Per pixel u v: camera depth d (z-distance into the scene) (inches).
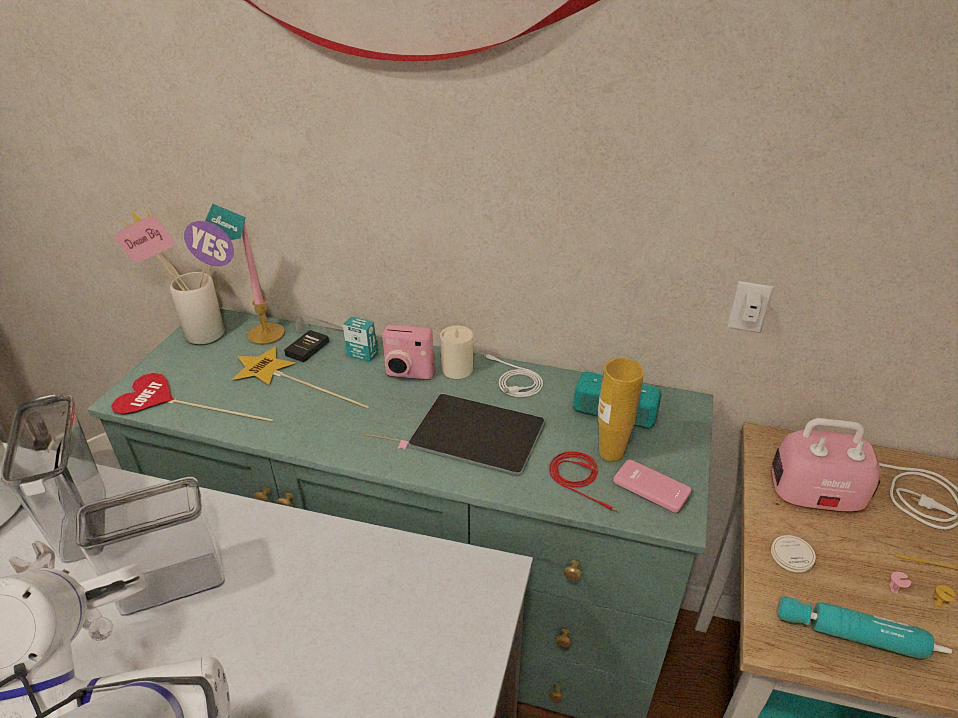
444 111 55.32
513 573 51.26
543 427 59.27
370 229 63.72
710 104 49.54
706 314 59.32
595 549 53.30
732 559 70.71
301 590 49.88
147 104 62.44
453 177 58.45
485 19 50.40
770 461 59.46
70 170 69.47
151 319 78.91
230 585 50.11
